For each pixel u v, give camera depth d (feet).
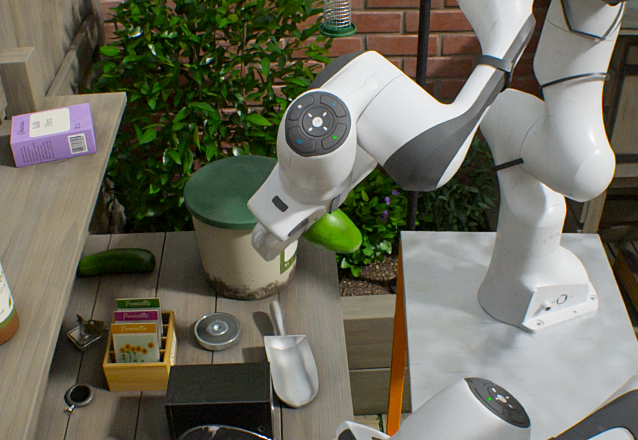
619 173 6.327
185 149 6.045
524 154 3.902
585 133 3.670
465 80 7.652
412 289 4.743
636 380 1.782
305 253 4.955
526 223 4.114
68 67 5.882
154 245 5.043
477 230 7.856
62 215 3.546
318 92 2.649
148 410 3.952
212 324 4.372
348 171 2.828
